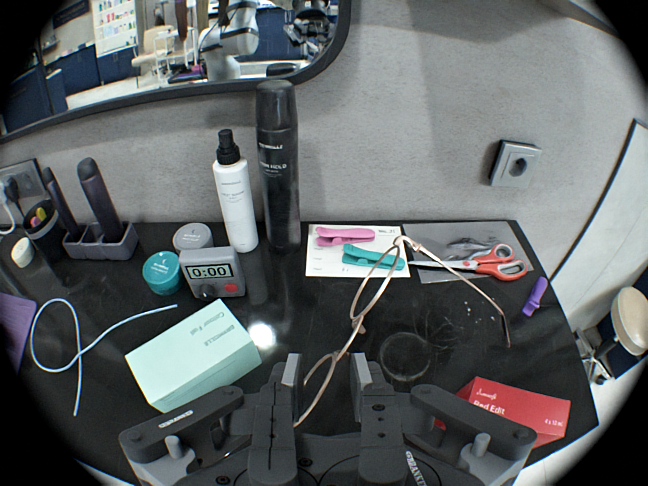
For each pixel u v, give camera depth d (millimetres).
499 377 326
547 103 397
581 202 552
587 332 1149
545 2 250
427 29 335
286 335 377
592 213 576
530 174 471
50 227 387
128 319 363
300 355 152
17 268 391
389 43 350
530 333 370
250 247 471
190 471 66
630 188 512
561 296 828
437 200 533
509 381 320
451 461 82
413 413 103
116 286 405
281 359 352
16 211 477
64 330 328
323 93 398
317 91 395
